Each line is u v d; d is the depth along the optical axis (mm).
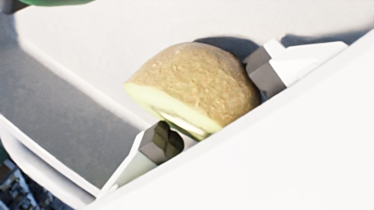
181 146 104
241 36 96
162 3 99
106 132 146
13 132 125
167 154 94
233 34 97
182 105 69
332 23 77
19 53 150
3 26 147
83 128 140
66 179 189
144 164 93
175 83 70
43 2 52
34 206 3404
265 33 91
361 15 71
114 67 136
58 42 141
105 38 124
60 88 150
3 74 135
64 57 148
